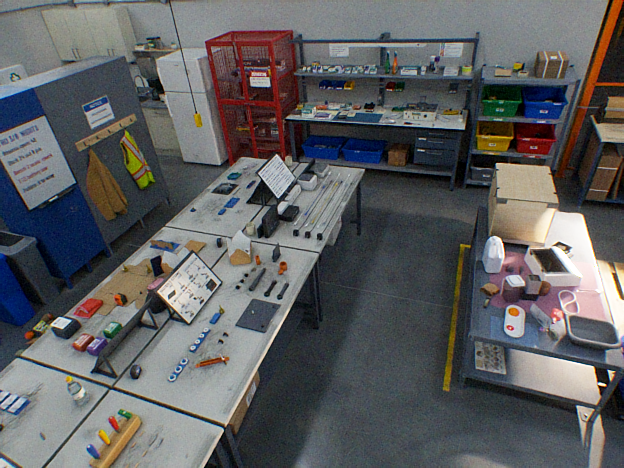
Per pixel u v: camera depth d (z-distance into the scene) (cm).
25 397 237.8
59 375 248.6
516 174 357.3
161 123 678.7
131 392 235.4
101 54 680.7
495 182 358.2
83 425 220.8
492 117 493.2
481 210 402.7
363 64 570.9
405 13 517.5
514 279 293.8
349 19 544.1
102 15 637.9
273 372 316.9
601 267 393.7
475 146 532.6
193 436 211.2
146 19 647.1
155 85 669.6
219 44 547.6
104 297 302.5
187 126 643.0
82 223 445.2
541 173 355.6
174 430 214.6
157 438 211.7
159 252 343.7
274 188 382.8
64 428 220.2
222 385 234.5
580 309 292.0
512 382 295.7
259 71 591.2
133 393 235.2
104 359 233.4
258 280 302.7
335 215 370.5
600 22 457.1
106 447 202.7
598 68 482.8
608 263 397.7
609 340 265.4
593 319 272.1
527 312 293.3
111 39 657.2
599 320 271.0
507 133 544.9
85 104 426.7
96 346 257.2
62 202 418.9
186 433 212.8
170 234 364.6
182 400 228.6
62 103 403.1
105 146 458.5
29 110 374.2
